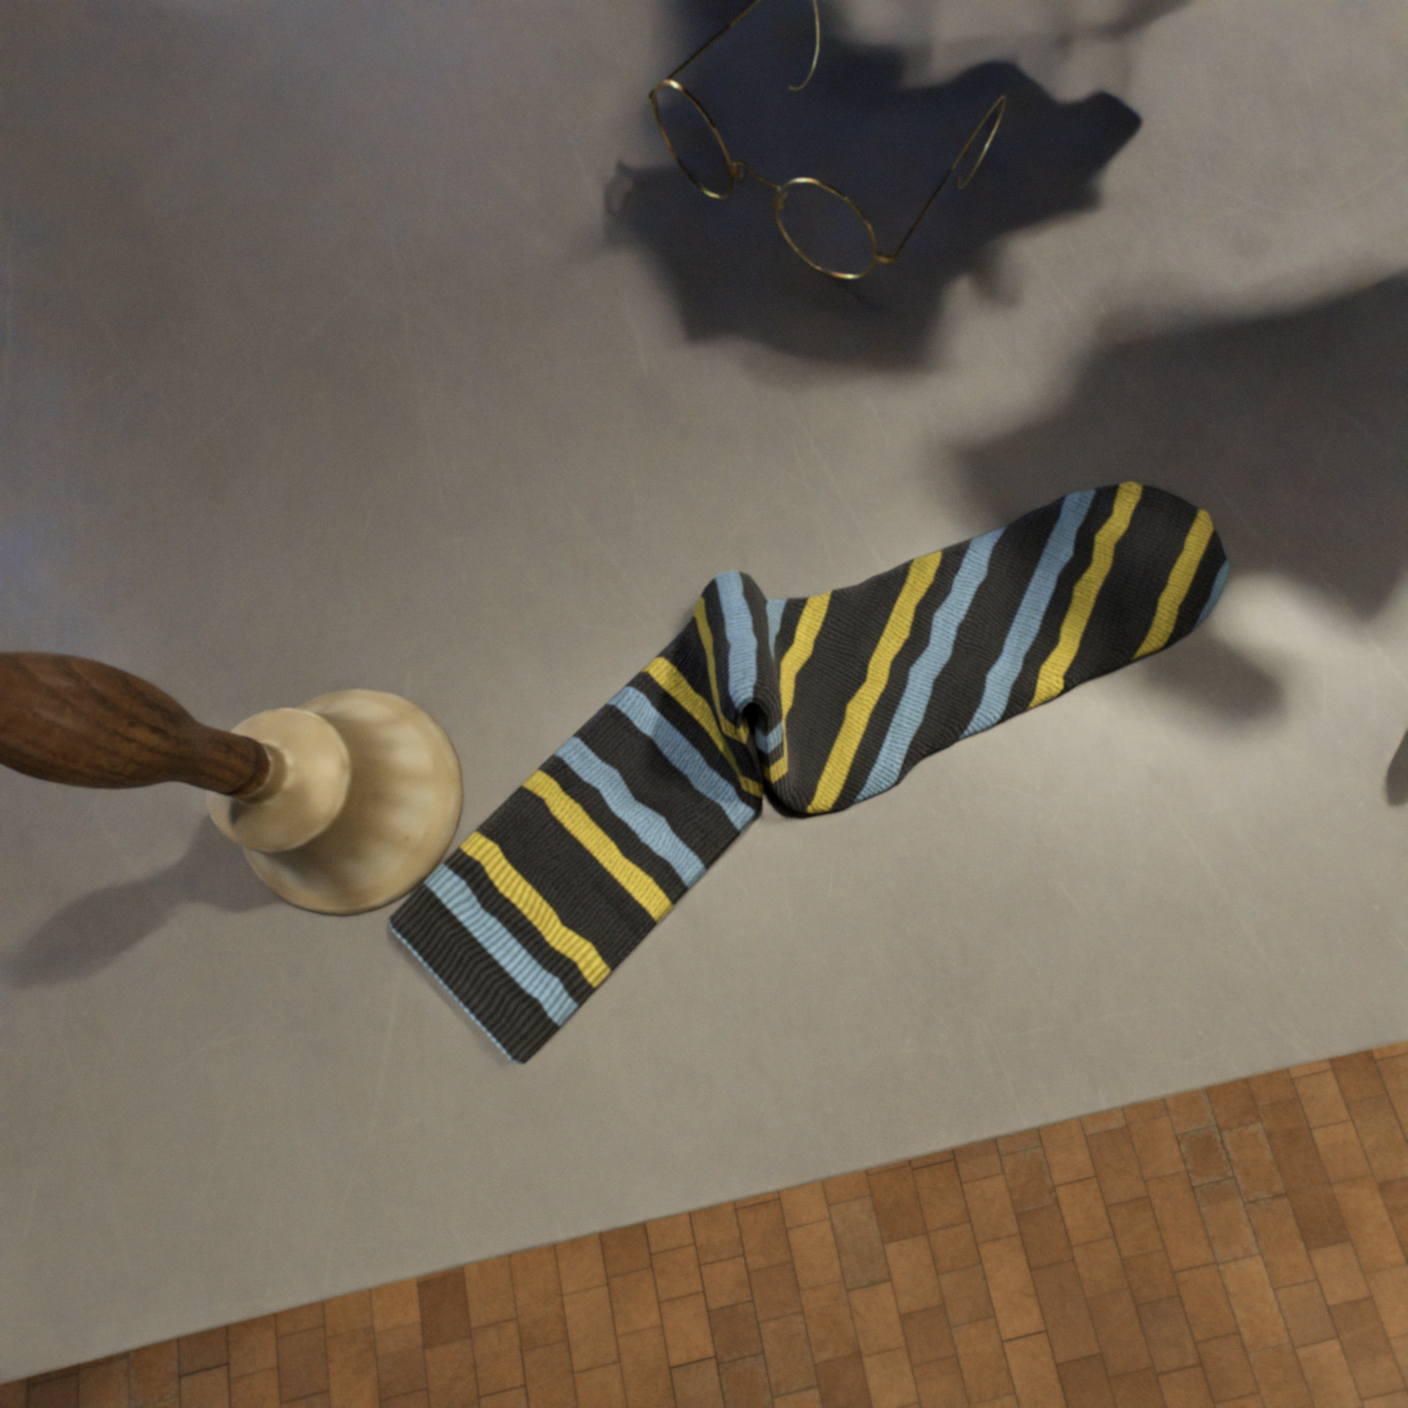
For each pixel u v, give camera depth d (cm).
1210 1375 88.9
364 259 33.6
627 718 28.2
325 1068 26.2
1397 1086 96.1
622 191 34.5
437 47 36.3
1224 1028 26.7
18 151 34.7
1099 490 30.5
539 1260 90.8
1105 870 27.9
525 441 31.6
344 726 24.6
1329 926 27.5
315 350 32.5
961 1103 26.1
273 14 36.6
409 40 36.4
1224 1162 93.9
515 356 32.5
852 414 32.0
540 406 32.0
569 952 26.3
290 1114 25.8
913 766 28.4
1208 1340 89.7
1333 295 33.6
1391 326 33.3
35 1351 24.3
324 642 29.6
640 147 35.1
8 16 36.4
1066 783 28.6
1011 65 36.4
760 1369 88.5
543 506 31.0
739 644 24.6
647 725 28.1
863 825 28.2
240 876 27.6
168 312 32.9
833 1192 92.7
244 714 28.9
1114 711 29.3
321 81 35.8
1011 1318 89.9
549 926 26.5
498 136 35.2
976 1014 26.8
